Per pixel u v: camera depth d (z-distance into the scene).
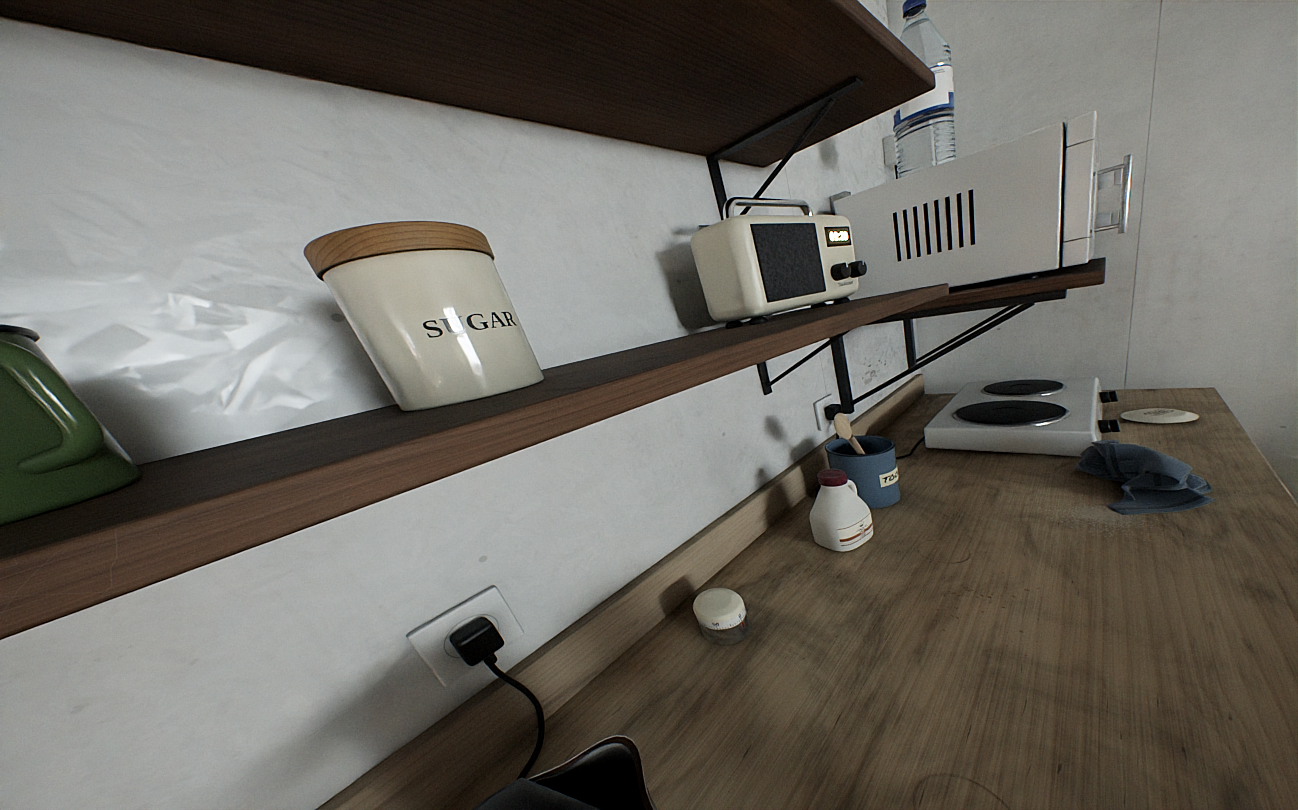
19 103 0.227
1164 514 0.581
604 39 0.328
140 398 0.261
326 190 0.318
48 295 0.236
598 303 0.494
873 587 0.553
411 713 0.376
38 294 0.234
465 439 0.155
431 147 0.365
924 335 1.351
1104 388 1.135
